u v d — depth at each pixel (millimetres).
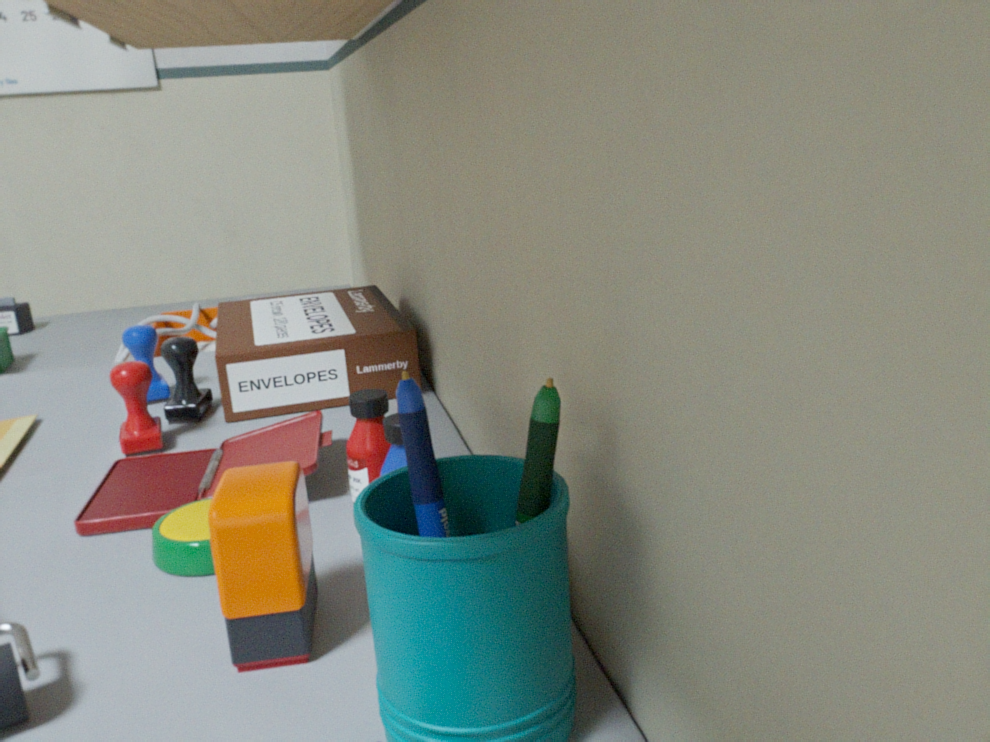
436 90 639
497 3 451
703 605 299
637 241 313
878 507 199
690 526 300
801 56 206
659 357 307
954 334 170
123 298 1624
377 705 398
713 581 288
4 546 579
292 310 913
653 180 293
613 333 348
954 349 170
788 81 212
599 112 333
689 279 276
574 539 440
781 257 224
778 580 247
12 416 841
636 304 321
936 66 166
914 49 171
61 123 1532
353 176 1397
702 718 312
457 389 716
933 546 183
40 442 766
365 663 429
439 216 694
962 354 168
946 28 162
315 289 1675
